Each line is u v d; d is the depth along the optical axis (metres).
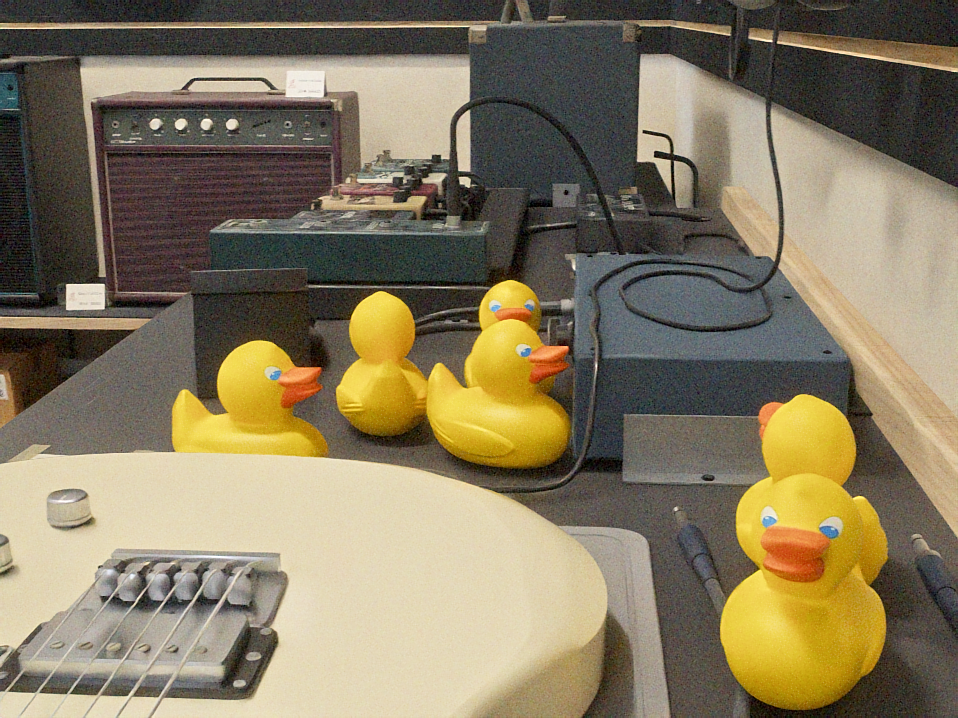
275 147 2.757
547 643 0.459
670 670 0.533
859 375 0.912
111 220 2.832
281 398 0.703
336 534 0.552
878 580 0.616
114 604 0.480
